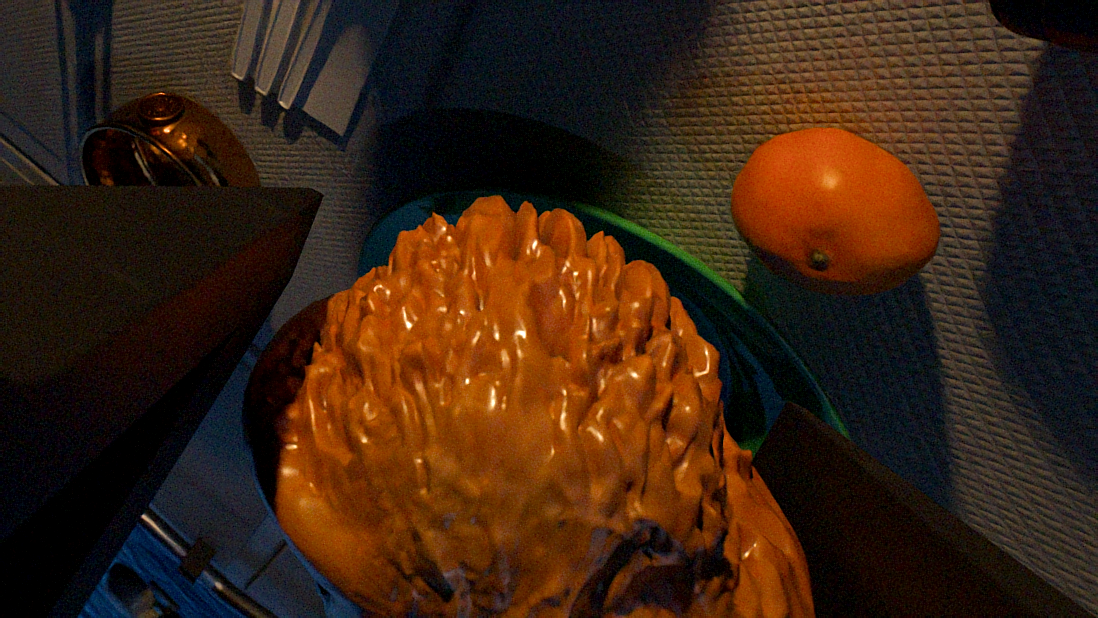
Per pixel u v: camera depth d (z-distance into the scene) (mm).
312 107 493
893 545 66
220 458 818
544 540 56
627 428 58
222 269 60
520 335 61
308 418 70
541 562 56
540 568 56
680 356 64
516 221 77
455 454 59
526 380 60
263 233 69
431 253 74
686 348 71
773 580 64
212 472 847
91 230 56
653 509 57
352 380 69
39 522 59
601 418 59
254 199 77
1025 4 238
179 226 63
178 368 60
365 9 433
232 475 821
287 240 80
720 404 68
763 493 73
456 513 58
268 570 892
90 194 62
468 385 61
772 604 62
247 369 699
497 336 62
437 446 60
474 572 57
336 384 71
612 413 59
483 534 57
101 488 61
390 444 62
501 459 58
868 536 67
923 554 64
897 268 288
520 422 59
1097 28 230
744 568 64
